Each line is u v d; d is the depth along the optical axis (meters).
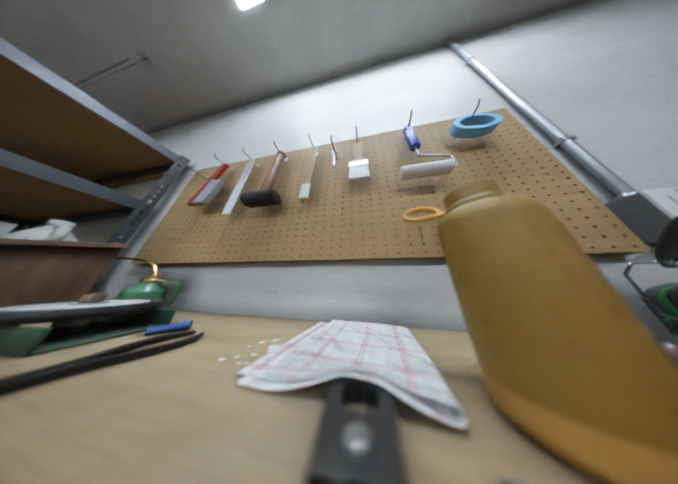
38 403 0.084
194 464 0.057
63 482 0.052
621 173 0.289
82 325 0.195
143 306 0.216
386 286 0.288
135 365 0.124
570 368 0.061
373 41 0.744
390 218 0.327
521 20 0.679
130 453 0.061
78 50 0.787
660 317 0.167
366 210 0.351
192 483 0.052
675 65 0.379
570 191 0.270
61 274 0.279
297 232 0.366
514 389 0.072
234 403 0.086
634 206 0.235
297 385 0.096
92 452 0.061
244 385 0.100
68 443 0.064
